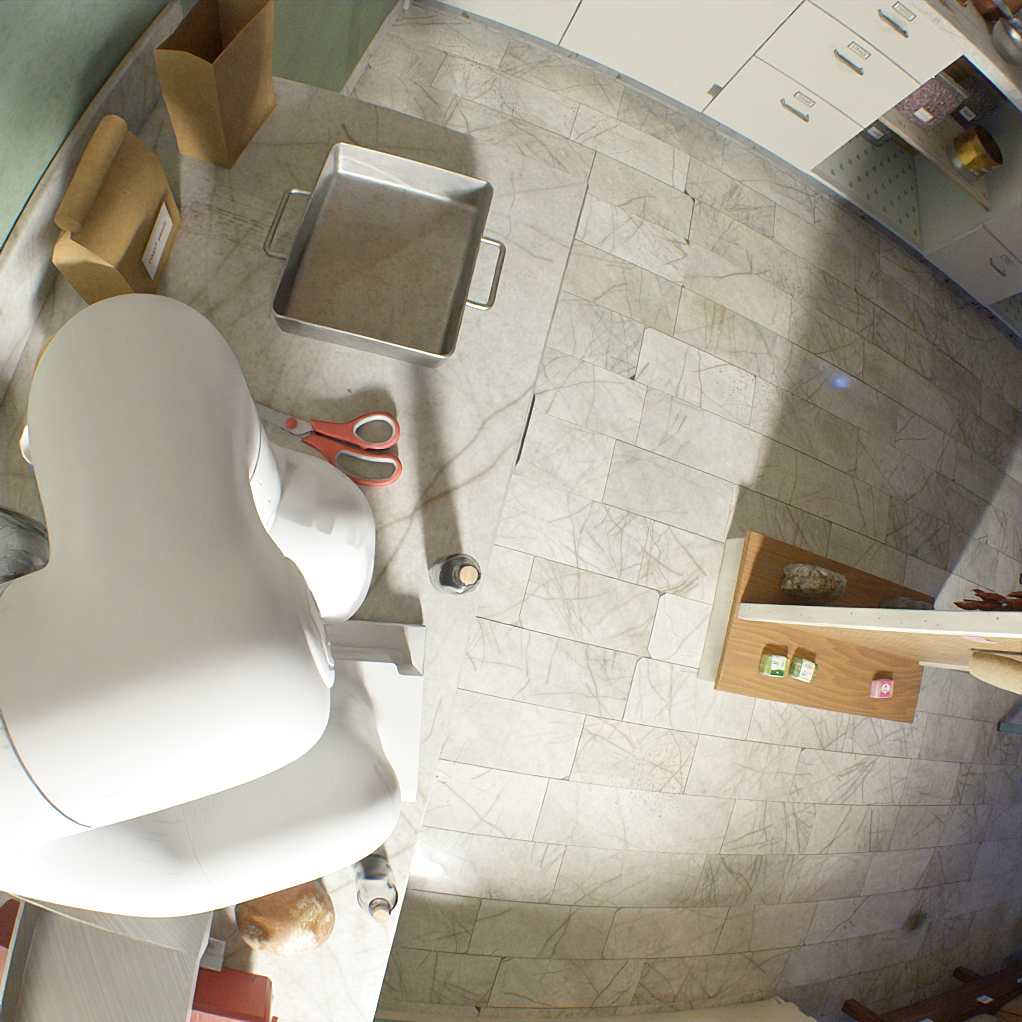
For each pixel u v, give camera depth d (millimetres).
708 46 1454
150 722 127
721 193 1818
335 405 599
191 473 148
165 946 353
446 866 1362
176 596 135
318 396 595
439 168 601
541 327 672
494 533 634
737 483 1704
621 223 1685
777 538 1729
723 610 1583
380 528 600
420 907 1331
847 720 1758
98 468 137
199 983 442
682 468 1653
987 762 1995
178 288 560
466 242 653
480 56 1617
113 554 133
